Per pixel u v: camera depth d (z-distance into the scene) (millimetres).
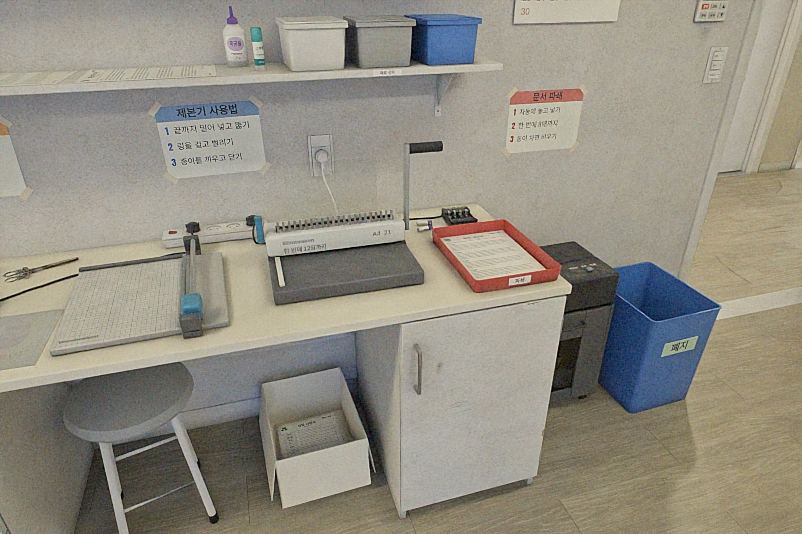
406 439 1443
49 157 1424
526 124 1790
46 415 1510
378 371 1617
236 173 1586
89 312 1223
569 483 1733
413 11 1526
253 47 1312
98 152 1453
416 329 1283
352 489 1713
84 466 1738
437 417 1439
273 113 1540
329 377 1935
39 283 1376
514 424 1545
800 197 3963
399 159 1716
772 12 3893
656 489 1712
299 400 1937
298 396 1927
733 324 2521
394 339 1355
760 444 1876
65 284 1371
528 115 1777
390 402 1512
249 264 1466
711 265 3035
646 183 2055
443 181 1797
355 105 1598
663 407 2037
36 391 1469
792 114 4285
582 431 1930
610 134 1907
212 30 1402
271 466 1625
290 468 1577
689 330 1872
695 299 1977
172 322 1188
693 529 1589
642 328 1853
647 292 2202
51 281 1373
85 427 1307
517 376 1458
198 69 1348
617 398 2059
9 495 1247
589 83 1791
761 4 1831
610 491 1706
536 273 1350
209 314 1222
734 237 3359
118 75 1268
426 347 1317
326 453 1602
